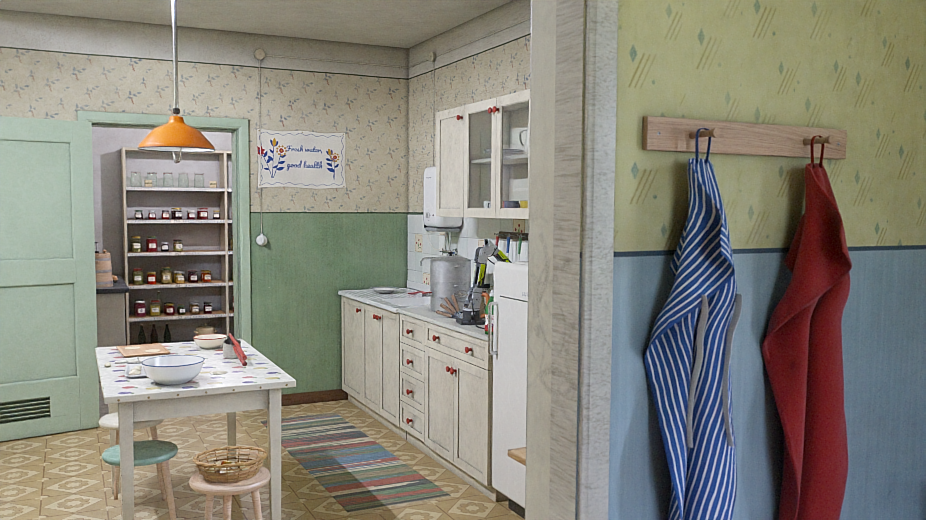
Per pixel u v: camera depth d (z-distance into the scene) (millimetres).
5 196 5025
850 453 2036
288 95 5935
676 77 1713
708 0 1737
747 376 1862
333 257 6170
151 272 8025
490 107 4414
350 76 6130
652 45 1680
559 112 1689
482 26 5192
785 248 1887
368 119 6216
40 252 5166
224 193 8199
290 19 5366
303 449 4981
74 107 5324
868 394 2051
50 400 5240
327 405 6106
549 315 1746
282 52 5895
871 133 1990
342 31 5726
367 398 5735
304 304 6096
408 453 4928
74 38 5296
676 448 1676
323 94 6049
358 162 6205
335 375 6241
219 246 8514
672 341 1701
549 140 1727
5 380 5087
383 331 5404
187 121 5625
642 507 1753
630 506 1738
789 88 1858
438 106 5836
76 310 5306
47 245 5189
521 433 3706
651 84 1685
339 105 6108
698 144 1680
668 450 1678
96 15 5270
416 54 6175
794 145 1853
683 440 1680
